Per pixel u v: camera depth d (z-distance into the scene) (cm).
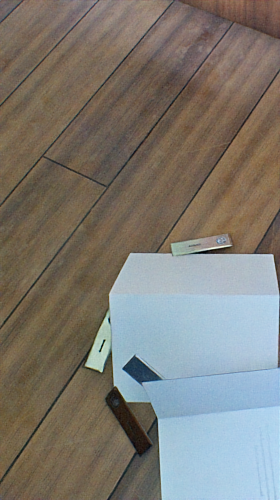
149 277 66.5
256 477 61.8
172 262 71.1
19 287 72.3
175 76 88.0
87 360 67.7
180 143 82.2
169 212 77.0
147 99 86.0
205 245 74.0
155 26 93.0
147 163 80.7
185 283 64.9
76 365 67.6
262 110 84.8
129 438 63.6
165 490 61.3
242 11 90.4
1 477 62.1
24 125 84.1
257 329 62.9
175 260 71.7
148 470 62.3
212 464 62.4
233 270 68.6
